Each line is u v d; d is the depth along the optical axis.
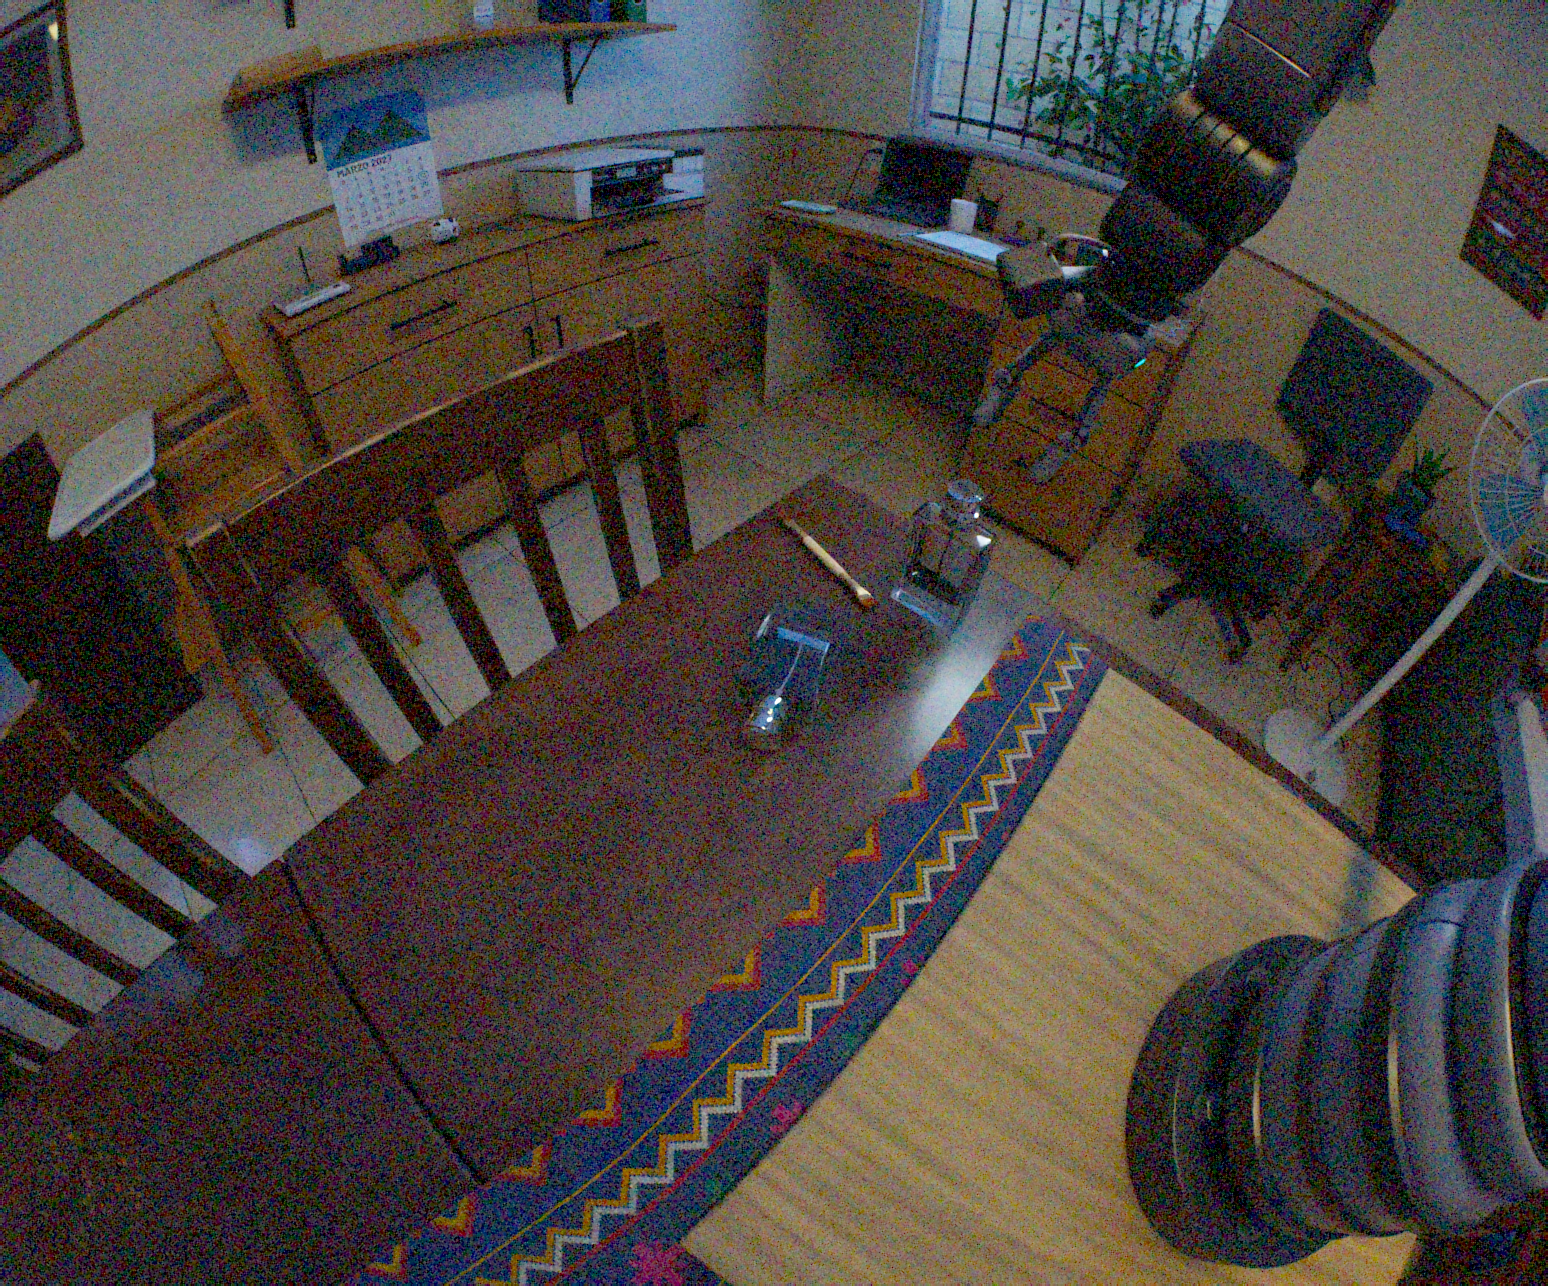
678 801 0.391
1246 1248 0.149
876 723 0.434
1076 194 1.430
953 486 0.415
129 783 0.292
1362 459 1.109
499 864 0.355
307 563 0.374
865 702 0.446
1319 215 0.952
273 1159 0.212
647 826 0.379
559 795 0.389
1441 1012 0.105
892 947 0.331
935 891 0.353
